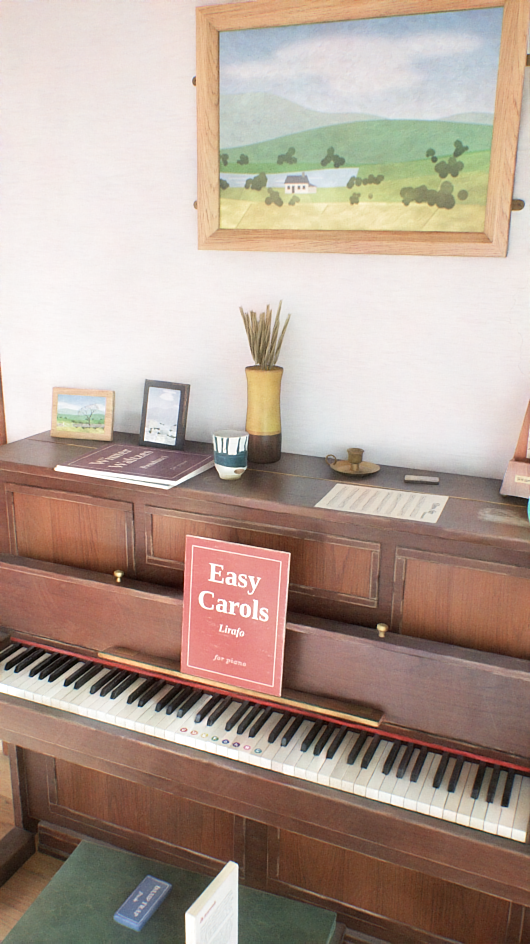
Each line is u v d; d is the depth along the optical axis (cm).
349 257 182.9
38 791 221.8
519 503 164.6
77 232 209.6
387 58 167.8
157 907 145.2
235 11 175.6
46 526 192.1
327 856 187.5
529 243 167.2
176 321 204.9
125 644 181.9
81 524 187.7
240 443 173.8
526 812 141.3
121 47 191.7
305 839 188.8
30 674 182.0
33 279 218.9
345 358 189.6
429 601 157.8
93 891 149.6
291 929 142.1
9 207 215.9
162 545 180.0
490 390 178.2
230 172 187.7
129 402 217.0
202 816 199.8
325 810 148.2
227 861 200.4
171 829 205.2
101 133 199.6
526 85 160.0
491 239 167.2
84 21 193.7
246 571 160.7
